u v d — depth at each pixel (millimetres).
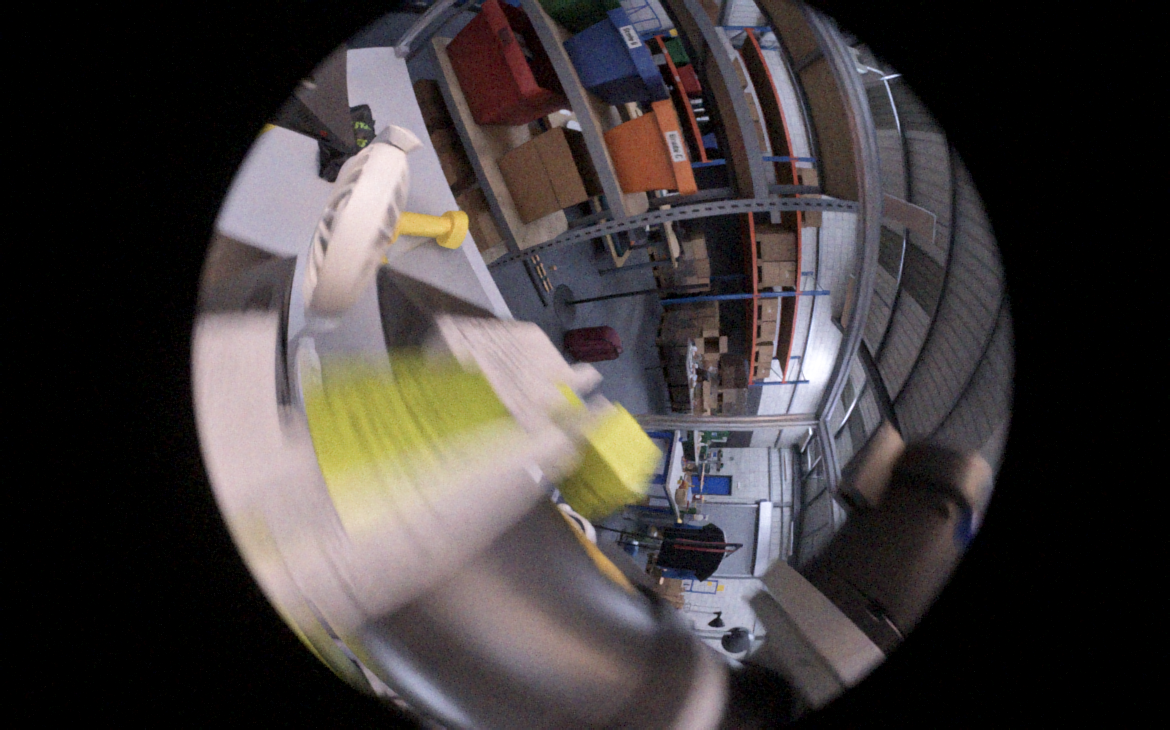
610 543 57
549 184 728
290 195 95
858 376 4609
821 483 6233
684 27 301
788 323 5145
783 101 2264
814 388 6930
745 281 5626
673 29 1375
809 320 5535
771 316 4832
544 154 649
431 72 552
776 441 9406
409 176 294
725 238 5091
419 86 421
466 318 66
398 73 144
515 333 75
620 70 365
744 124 375
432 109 539
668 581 4663
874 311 3637
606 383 2751
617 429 73
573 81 395
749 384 6242
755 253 4012
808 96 350
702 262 4623
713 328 4476
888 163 1421
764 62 1351
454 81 401
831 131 368
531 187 748
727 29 1053
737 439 10161
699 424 596
